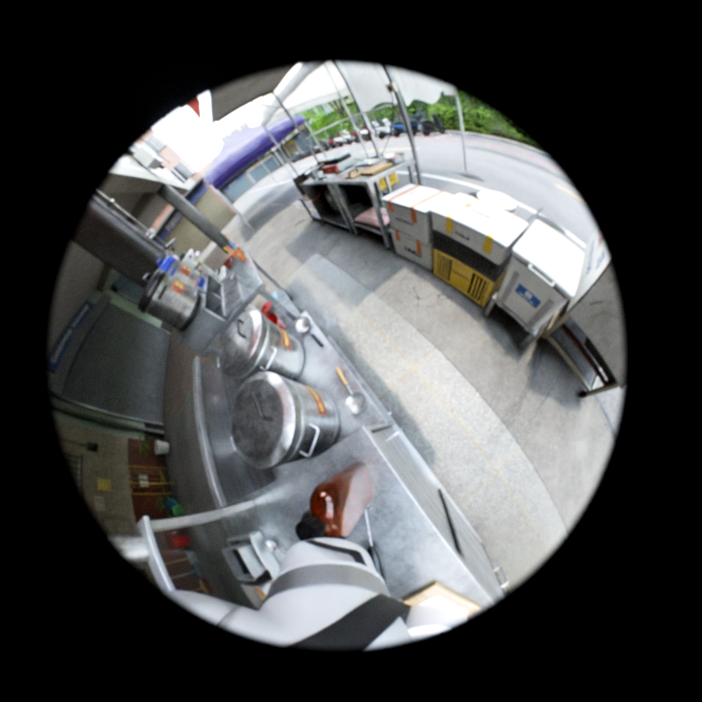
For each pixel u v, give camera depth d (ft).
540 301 1.671
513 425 2.374
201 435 1.950
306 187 5.840
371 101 2.079
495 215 1.928
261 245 10.466
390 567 0.673
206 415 2.346
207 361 8.018
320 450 2.147
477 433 2.711
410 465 1.930
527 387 2.436
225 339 2.531
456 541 0.967
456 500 2.378
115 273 9.301
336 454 1.171
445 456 2.847
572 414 1.594
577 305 1.114
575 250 0.934
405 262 4.851
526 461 1.948
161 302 1.964
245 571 0.806
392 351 4.127
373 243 5.735
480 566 0.654
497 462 2.287
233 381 3.546
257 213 16.937
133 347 9.736
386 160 3.074
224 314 2.945
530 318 2.085
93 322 5.658
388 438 1.867
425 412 3.349
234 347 2.308
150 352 11.493
